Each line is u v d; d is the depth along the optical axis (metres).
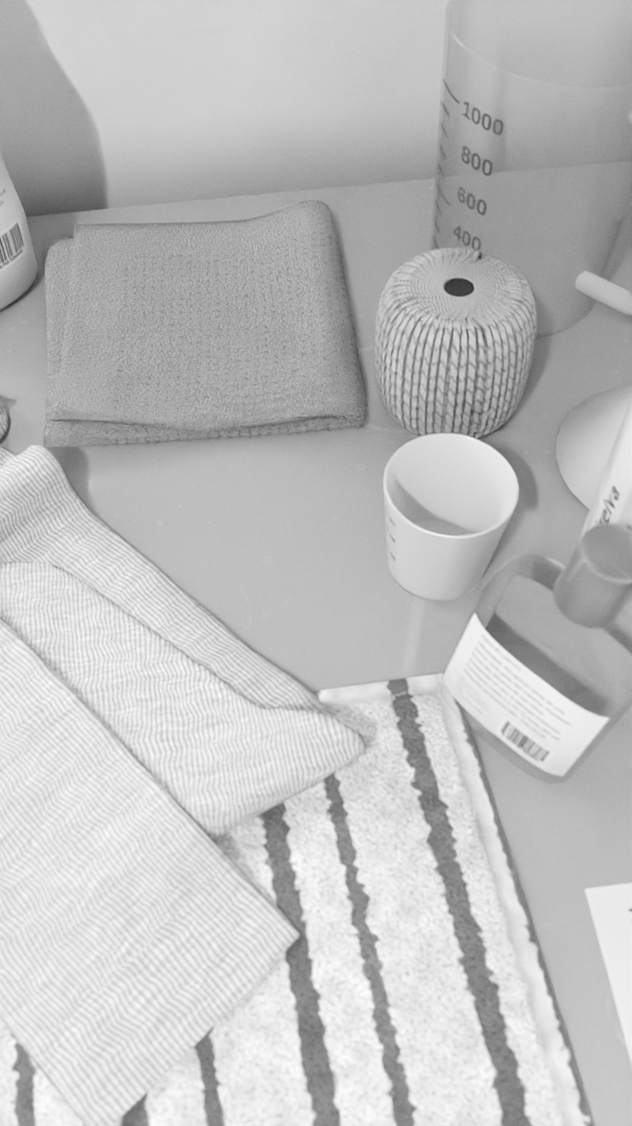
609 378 0.552
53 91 0.593
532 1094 0.350
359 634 0.459
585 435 0.504
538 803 0.415
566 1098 0.350
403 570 0.459
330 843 0.399
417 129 0.654
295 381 0.524
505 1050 0.358
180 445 0.520
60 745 0.408
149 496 0.501
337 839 0.400
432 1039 0.360
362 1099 0.349
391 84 0.626
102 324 0.553
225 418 0.518
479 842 0.401
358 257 0.605
